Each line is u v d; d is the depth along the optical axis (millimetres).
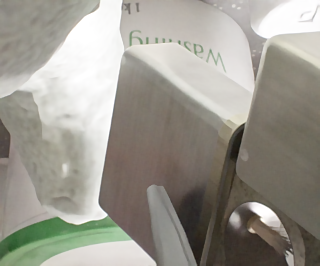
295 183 140
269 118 143
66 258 427
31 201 419
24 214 420
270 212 163
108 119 222
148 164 174
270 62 141
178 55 177
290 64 138
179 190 167
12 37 144
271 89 142
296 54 137
